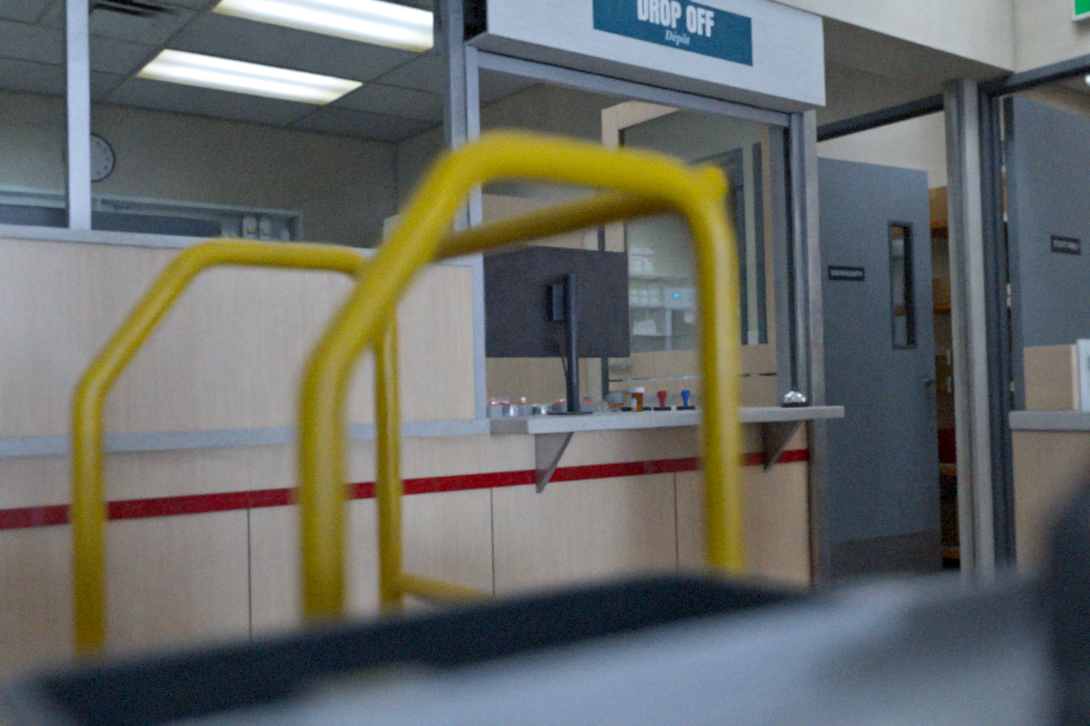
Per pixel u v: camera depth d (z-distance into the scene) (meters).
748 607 0.449
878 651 0.292
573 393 3.042
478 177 0.559
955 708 0.264
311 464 0.500
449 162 0.553
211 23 5.331
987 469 4.119
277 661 0.371
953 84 4.141
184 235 2.464
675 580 0.477
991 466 4.136
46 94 6.445
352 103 6.829
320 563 0.498
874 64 3.933
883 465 5.371
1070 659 0.255
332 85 6.414
